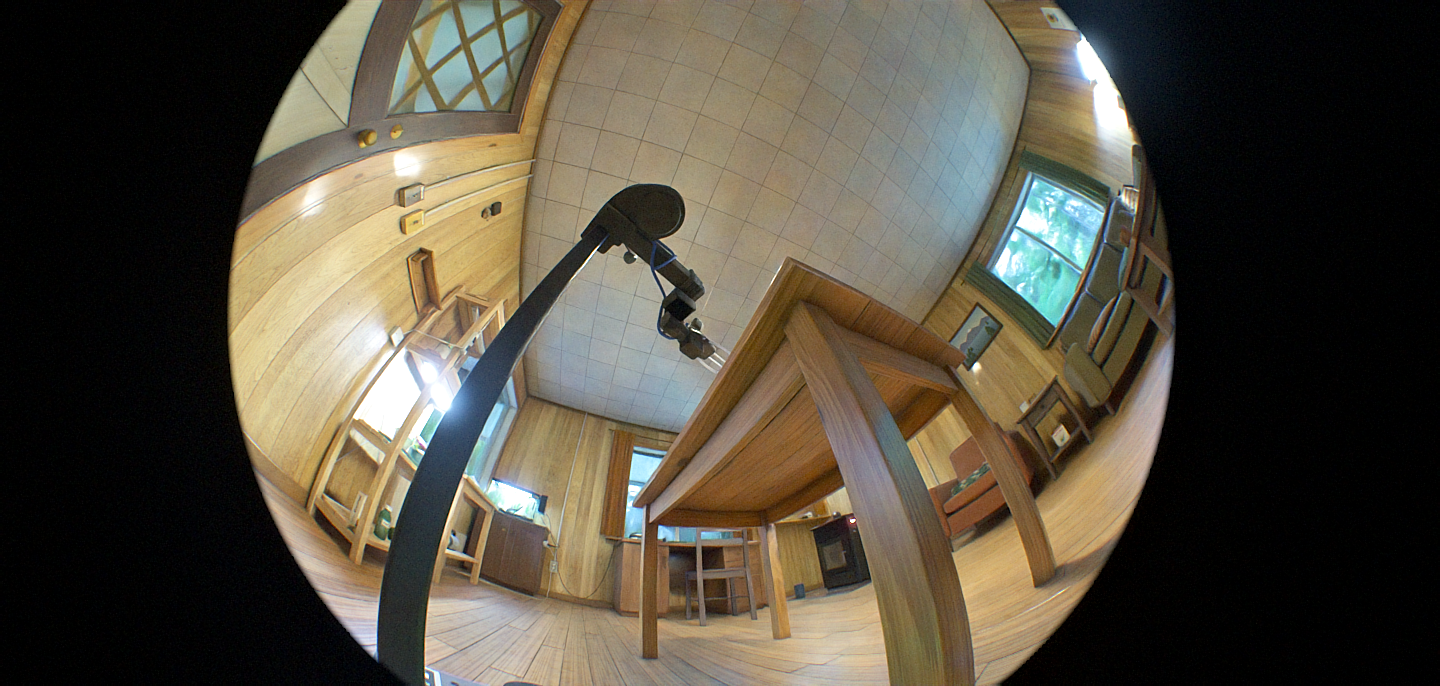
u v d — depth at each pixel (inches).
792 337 16.19
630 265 83.77
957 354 21.65
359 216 14.16
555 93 51.05
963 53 32.47
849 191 71.35
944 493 48.63
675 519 38.72
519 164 55.13
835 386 11.45
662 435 135.35
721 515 41.92
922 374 17.88
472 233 46.74
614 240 23.93
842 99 54.76
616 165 65.80
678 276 26.91
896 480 6.75
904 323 18.38
